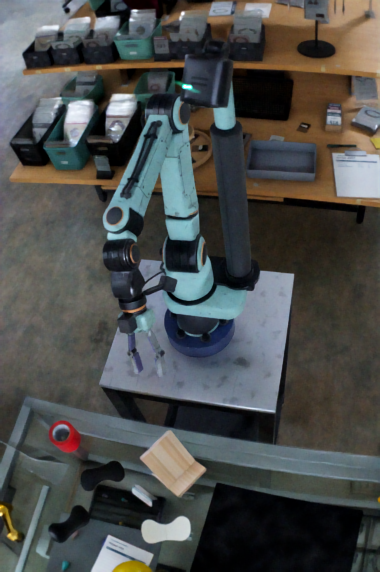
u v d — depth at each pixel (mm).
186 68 648
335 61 1952
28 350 2326
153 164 795
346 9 2287
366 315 2196
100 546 1085
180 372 1170
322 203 2490
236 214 904
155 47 2078
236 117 2378
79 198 2920
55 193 2982
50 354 2298
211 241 2578
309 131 2248
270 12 2324
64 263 2626
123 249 745
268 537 857
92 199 2898
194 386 1144
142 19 2160
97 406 2109
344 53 1991
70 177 2269
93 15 2597
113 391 1195
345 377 2033
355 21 2189
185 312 1076
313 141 2200
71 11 4892
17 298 2528
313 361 2101
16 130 3504
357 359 2074
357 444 1852
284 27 2196
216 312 1048
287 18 2260
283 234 2544
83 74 2621
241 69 2661
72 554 1078
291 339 2180
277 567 819
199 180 2131
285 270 2407
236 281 1064
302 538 846
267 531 864
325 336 2164
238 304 1042
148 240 2641
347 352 2101
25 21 4961
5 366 2288
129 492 1363
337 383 2023
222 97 650
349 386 2006
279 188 2041
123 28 2173
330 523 854
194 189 939
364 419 1909
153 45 2119
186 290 1036
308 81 2515
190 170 908
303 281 2355
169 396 1138
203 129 2350
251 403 1099
